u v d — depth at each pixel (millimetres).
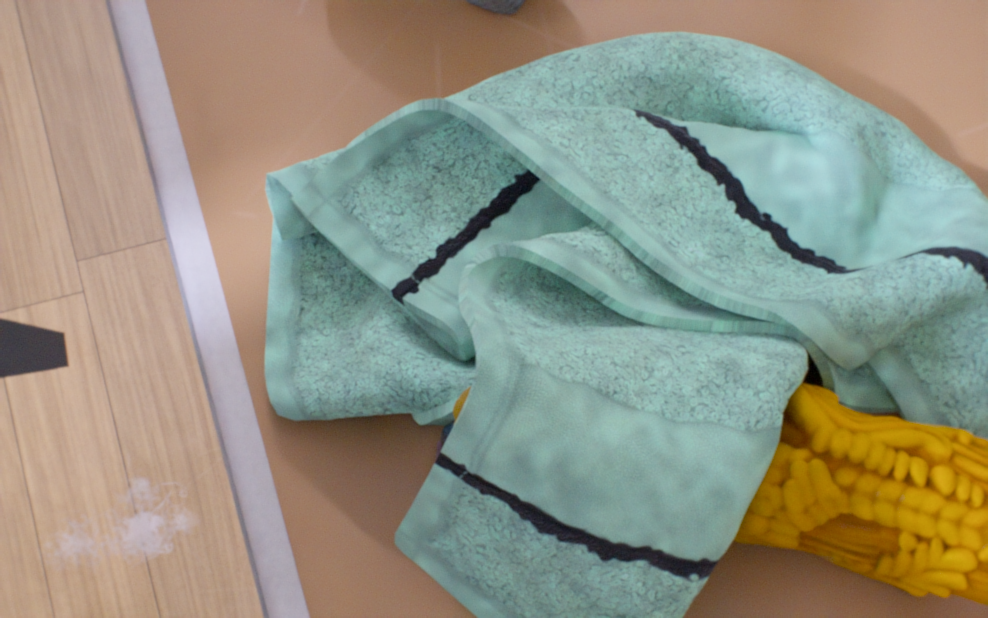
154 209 1555
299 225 664
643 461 570
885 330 628
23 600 1422
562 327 601
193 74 707
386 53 711
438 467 576
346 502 640
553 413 557
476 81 707
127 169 1570
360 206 655
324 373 640
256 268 675
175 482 1460
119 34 719
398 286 641
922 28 718
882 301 625
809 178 651
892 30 717
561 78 672
